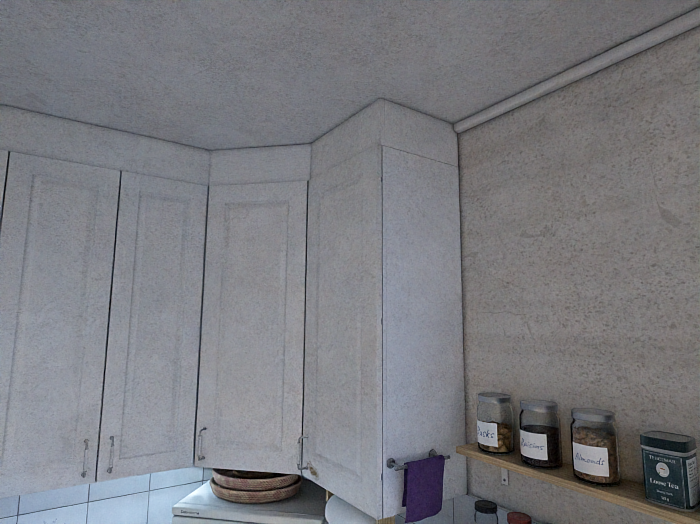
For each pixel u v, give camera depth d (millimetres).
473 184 1394
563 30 986
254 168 1648
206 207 1651
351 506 1324
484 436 1154
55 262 1368
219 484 1596
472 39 1020
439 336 1312
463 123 1412
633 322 983
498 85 1215
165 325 1524
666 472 828
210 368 1561
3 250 1301
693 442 836
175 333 1540
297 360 1506
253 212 1612
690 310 898
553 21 957
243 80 1201
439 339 1311
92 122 1464
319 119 1428
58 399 1335
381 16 946
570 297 1106
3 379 1269
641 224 986
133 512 1698
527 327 1197
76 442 1348
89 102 1330
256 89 1247
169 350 1523
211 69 1150
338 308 1353
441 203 1379
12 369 1285
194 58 1103
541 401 1099
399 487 1172
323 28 986
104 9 932
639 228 989
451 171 1421
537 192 1206
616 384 1001
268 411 1501
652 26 970
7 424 1266
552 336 1136
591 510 1022
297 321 1525
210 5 917
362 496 1179
